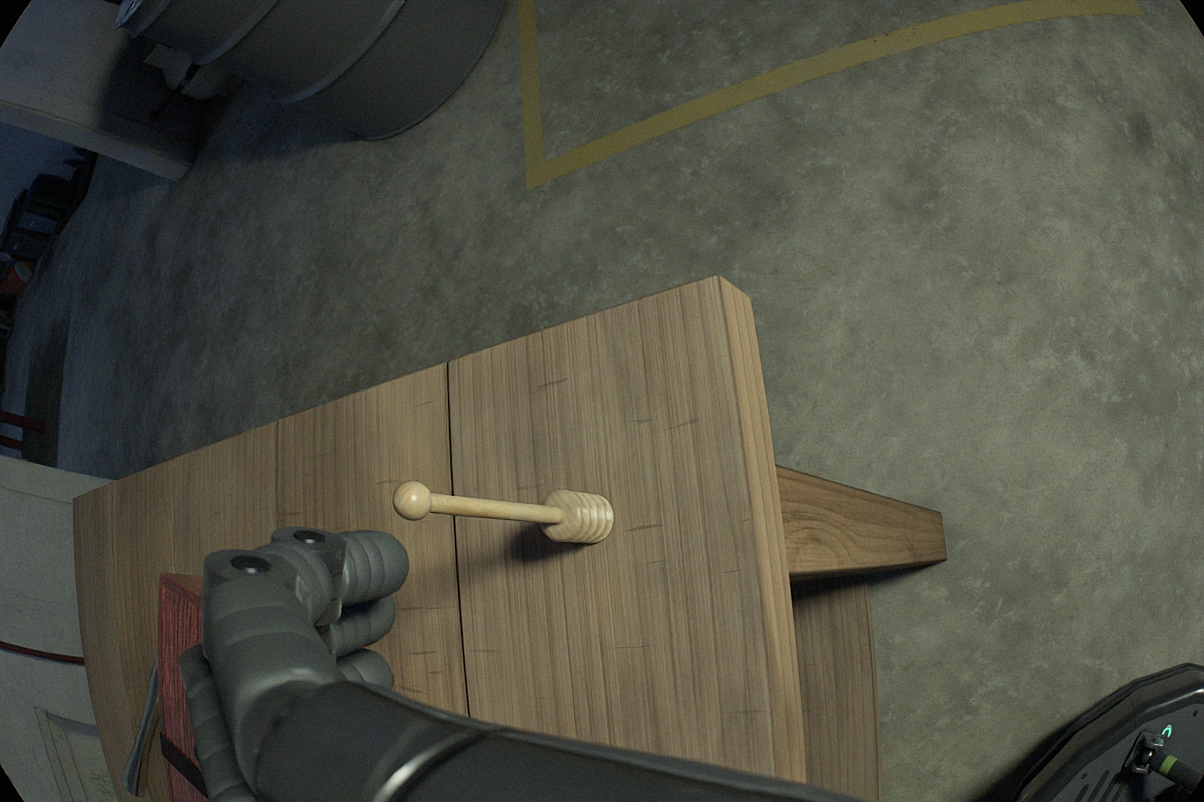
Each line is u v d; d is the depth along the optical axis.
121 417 2.571
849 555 0.572
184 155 2.580
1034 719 0.881
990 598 0.965
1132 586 0.839
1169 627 0.778
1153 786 0.540
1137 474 0.869
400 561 0.129
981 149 1.077
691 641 0.293
